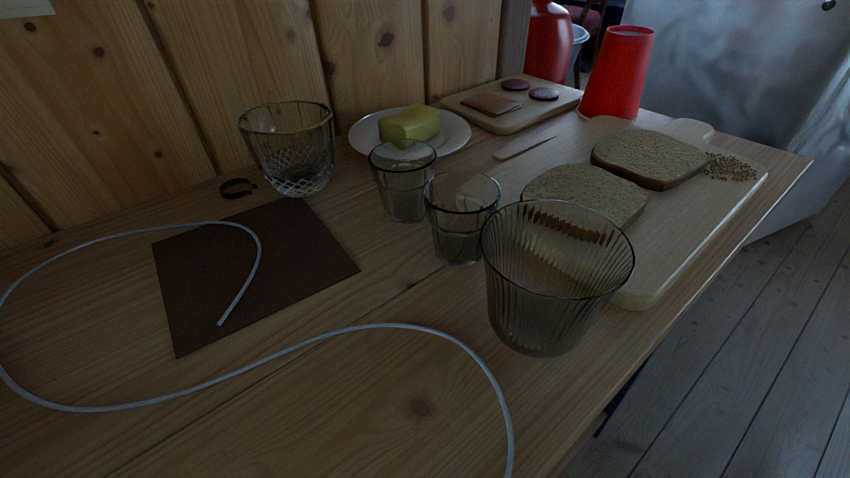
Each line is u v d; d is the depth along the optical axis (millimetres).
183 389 251
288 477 210
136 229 382
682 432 966
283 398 245
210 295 311
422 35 557
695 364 1108
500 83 644
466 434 226
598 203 345
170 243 362
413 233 368
